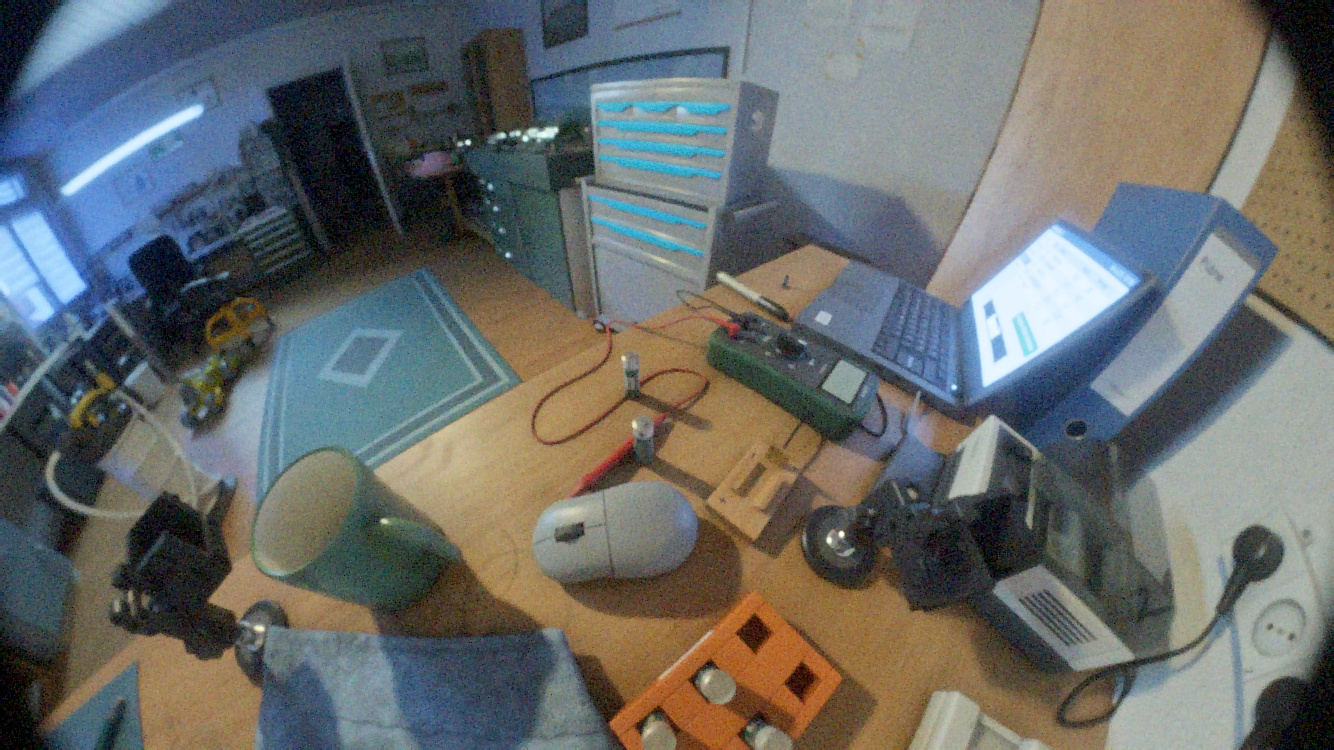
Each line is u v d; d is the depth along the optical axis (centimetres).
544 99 234.0
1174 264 9.0
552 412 28.4
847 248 139.0
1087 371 18.6
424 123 286.6
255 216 180.1
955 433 28.0
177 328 156.5
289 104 285.4
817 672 13.2
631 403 29.5
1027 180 32.6
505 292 191.9
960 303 52.3
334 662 12.2
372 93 224.2
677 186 92.3
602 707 13.7
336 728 9.1
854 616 17.1
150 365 124.0
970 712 10.0
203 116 104.6
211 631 7.8
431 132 299.2
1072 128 22.6
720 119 70.9
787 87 114.0
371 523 12.2
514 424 27.3
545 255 153.8
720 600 18.2
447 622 15.9
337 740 8.6
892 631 16.1
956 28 56.3
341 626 14.2
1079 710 8.5
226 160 147.4
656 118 81.2
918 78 77.1
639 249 111.7
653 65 150.4
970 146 78.3
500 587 17.9
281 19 101.4
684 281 106.4
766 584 18.8
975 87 64.9
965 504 9.3
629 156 95.5
